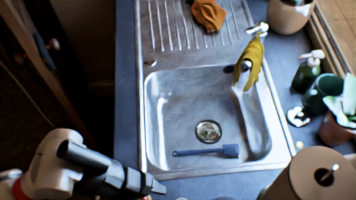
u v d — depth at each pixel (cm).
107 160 56.3
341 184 58.9
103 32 165.6
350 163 61.2
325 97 90.8
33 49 114.0
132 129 98.8
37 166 60.4
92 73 194.8
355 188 58.4
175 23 125.0
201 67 112.9
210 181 88.8
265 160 92.2
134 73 111.3
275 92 104.7
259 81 108.2
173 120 118.9
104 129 201.2
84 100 214.1
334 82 95.6
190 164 108.9
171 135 115.4
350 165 61.0
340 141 88.8
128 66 113.1
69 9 150.3
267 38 118.9
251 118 113.5
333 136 88.1
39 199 64.9
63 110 210.0
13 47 162.5
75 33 164.2
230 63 113.1
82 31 163.5
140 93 106.0
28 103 213.9
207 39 119.9
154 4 131.8
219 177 89.4
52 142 54.6
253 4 129.7
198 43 118.9
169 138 114.7
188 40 119.9
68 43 207.8
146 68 112.8
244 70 92.4
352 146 93.5
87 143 196.0
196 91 123.8
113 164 61.1
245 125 116.0
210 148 108.6
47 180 50.3
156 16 127.7
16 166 188.5
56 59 203.5
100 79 200.9
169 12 128.8
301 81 100.1
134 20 125.9
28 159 190.9
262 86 107.0
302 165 61.3
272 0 109.8
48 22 187.7
